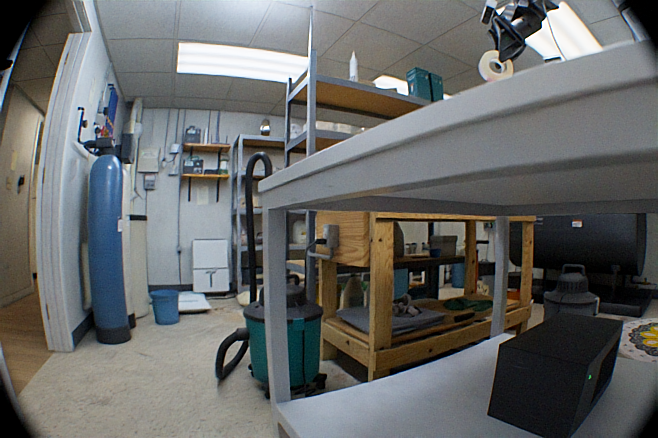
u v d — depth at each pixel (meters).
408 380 0.979
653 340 1.210
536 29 0.590
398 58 2.483
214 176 3.381
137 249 2.320
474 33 1.945
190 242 3.524
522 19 0.592
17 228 2.204
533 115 0.219
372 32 2.090
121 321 1.716
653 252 2.096
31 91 1.998
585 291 1.371
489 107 0.249
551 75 0.190
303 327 1.274
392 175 0.389
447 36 2.049
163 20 1.677
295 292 1.363
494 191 0.815
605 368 0.585
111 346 1.607
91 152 1.850
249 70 2.661
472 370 1.002
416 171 0.352
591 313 1.311
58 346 1.329
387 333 1.304
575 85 0.173
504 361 0.679
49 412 0.753
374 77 2.886
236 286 3.469
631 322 1.621
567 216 2.464
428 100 2.402
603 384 0.604
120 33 1.678
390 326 1.310
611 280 2.572
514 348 0.658
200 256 3.264
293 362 1.285
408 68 2.661
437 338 1.411
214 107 3.523
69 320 1.448
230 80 2.841
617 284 2.496
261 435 0.979
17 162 2.111
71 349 1.376
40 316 1.833
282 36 2.131
